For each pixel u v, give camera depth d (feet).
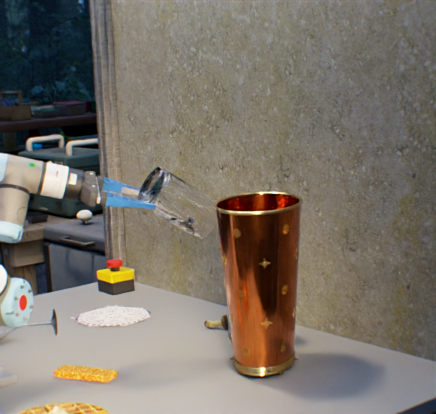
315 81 6.830
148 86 8.294
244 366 6.177
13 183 6.157
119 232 8.838
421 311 6.395
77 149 12.321
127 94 8.538
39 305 8.171
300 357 6.570
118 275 8.411
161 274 8.526
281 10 6.983
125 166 8.711
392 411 5.553
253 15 7.208
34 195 12.181
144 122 8.407
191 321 7.524
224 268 6.191
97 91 8.646
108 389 6.119
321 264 7.034
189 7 7.746
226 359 6.598
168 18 7.965
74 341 7.140
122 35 8.475
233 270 6.059
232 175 7.635
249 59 7.307
